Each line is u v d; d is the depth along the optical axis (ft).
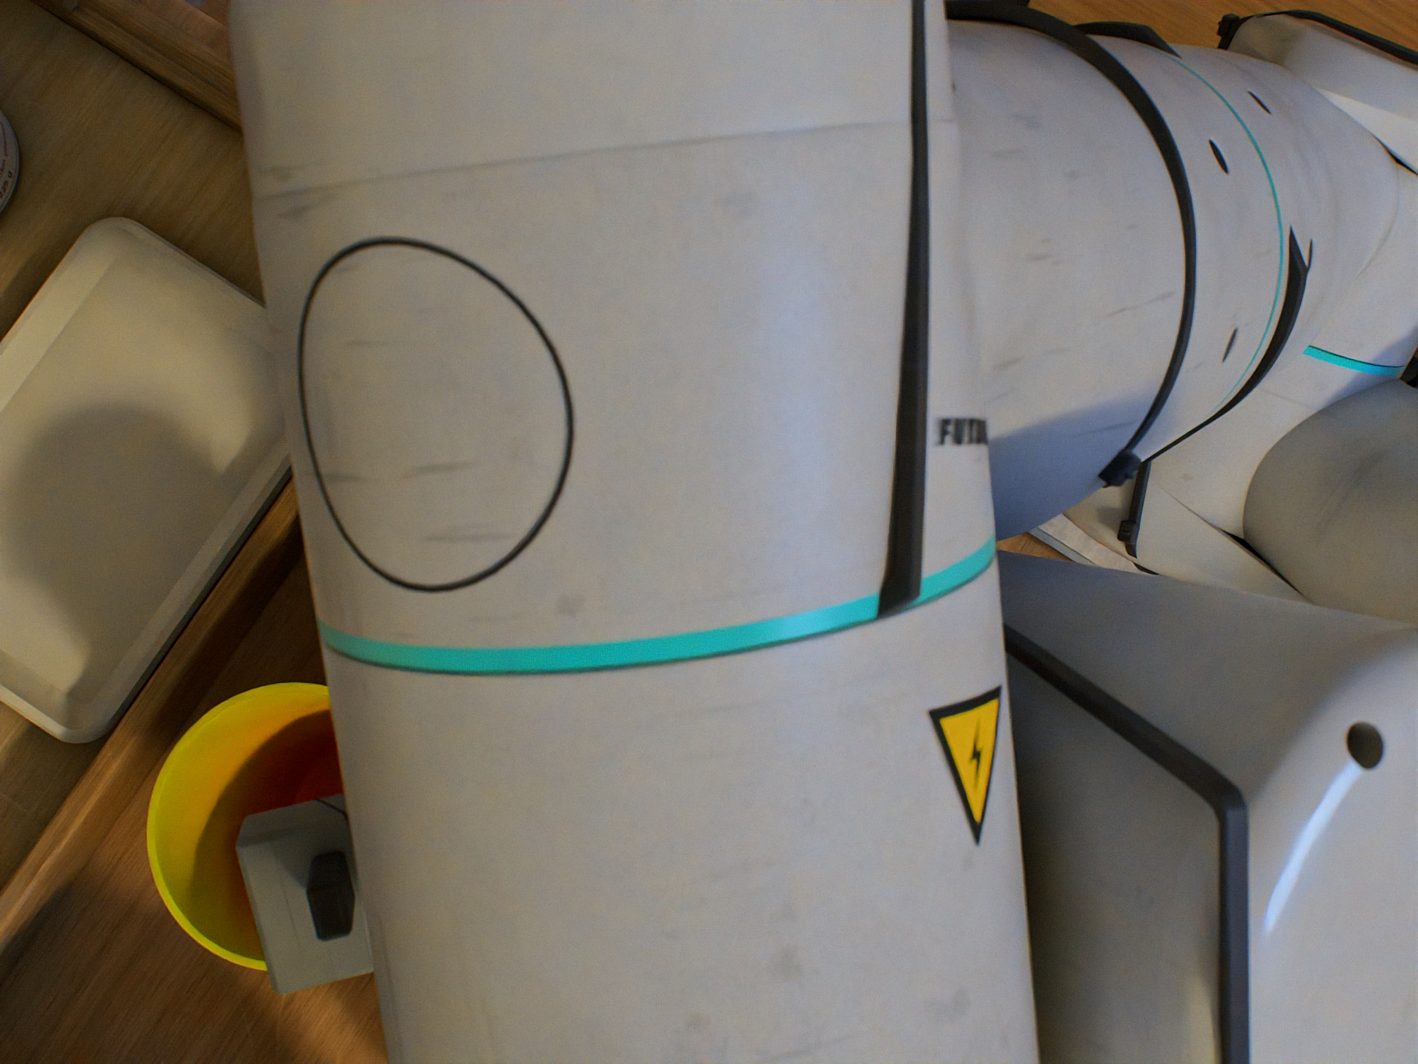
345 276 0.654
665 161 0.616
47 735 1.938
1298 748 0.766
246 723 1.637
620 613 0.643
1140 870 0.788
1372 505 1.668
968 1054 0.731
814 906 0.676
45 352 1.998
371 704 0.706
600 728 0.652
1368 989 0.778
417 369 0.644
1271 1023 0.753
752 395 0.637
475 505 0.646
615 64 0.609
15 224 2.046
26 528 1.960
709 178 0.620
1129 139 0.972
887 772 0.685
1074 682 0.846
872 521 0.669
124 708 1.904
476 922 0.691
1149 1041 0.778
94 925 1.920
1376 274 1.677
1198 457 1.775
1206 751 0.792
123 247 2.013
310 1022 1.903
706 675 0.649
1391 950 0.783
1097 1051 0.816
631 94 0.611
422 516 0.658
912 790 0.695
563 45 0.607
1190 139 1.081
